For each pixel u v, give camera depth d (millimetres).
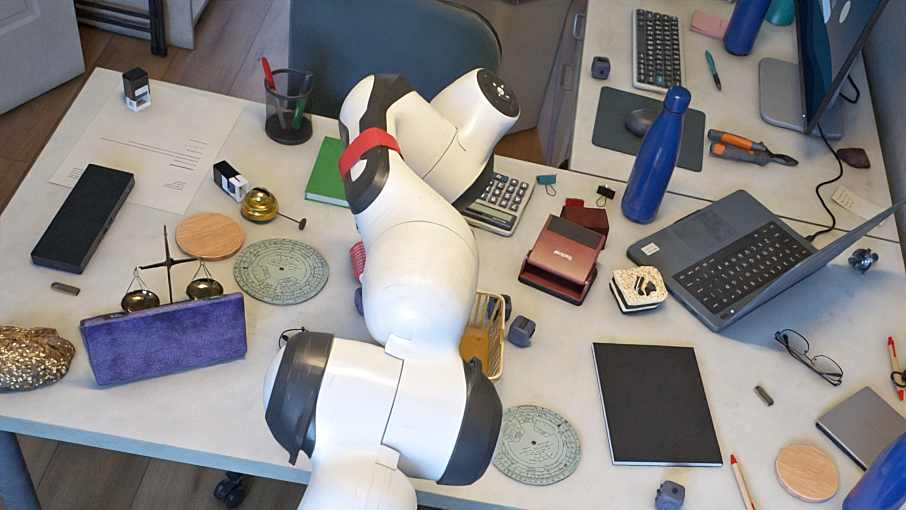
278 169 1712
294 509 2157
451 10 1755
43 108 2737
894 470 1381
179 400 1392
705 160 1979
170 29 2973
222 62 3013
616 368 1583
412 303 892
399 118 1120
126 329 1314
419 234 940
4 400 1335
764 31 2328
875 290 1847
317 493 854
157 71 2927
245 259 1565
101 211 1541
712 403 1594
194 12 2988
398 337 905
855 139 2135
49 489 2068
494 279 1660
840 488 1543
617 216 1822
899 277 1884
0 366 1327
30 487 1611
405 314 895
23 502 1616
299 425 867
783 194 1965
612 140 1951
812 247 1859
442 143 1154
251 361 1457
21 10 2561
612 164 1910
